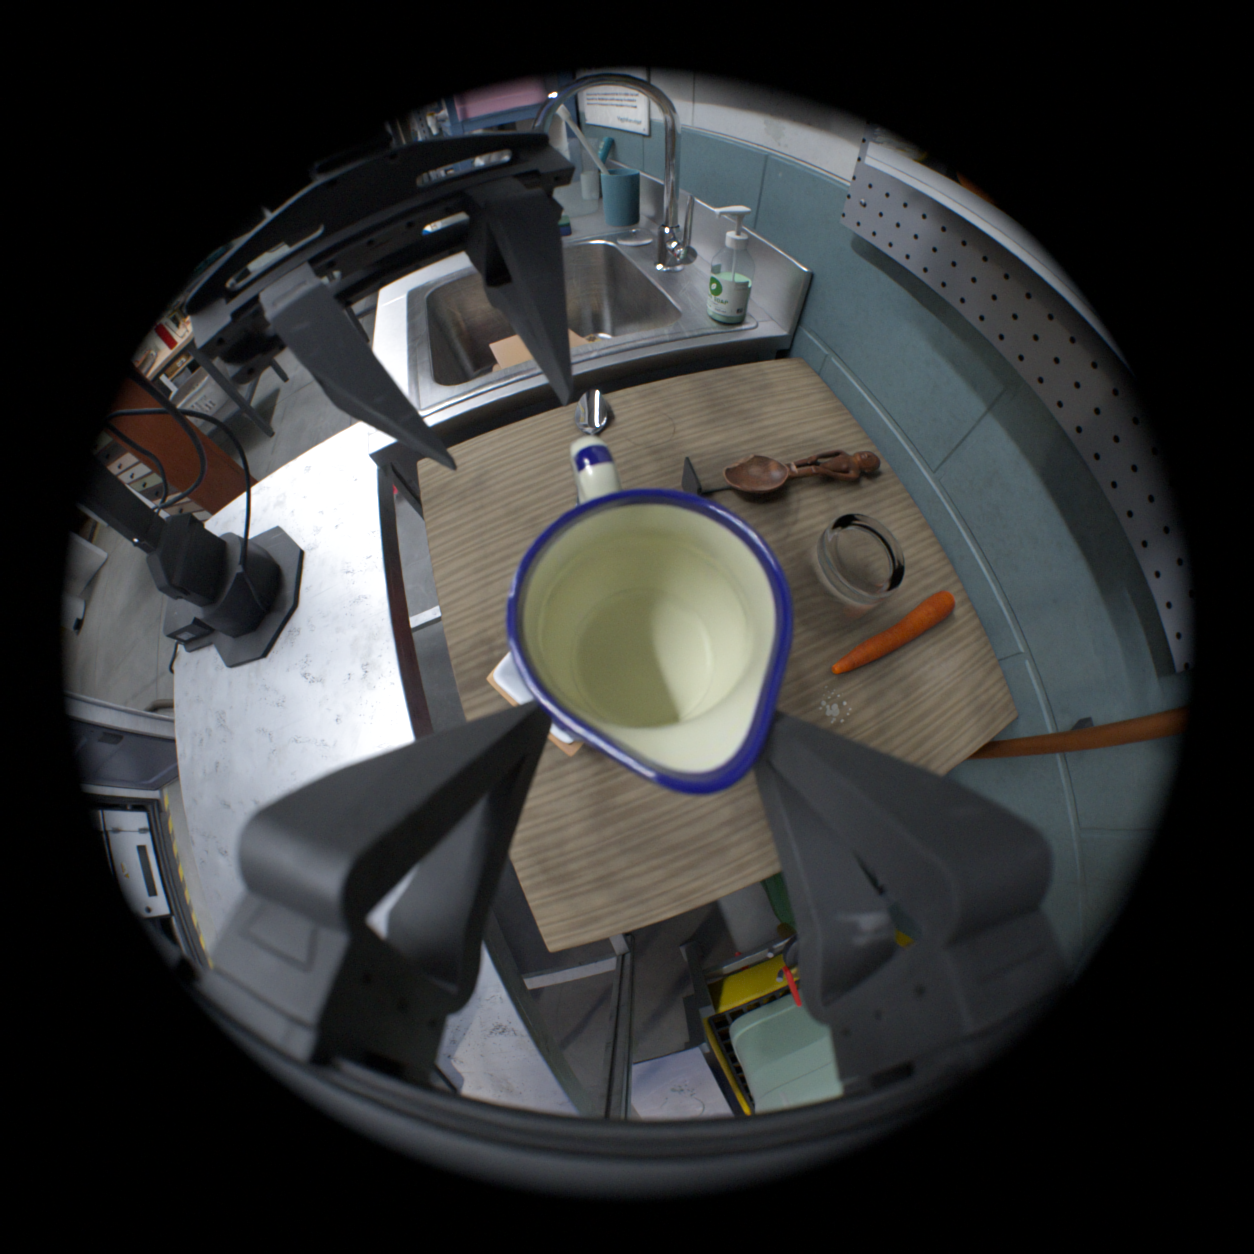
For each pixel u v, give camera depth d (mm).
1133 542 151
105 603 1468
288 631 425
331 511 473
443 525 417
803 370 476
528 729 92
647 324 611
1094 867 217
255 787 368
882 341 346
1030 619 300
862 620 372
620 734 92
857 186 214
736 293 424
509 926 1026
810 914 62
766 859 315
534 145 84
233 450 1688
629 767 82
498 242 92
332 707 396
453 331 658
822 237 323
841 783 57
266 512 485
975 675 351
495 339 724
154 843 1023
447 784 57
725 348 478
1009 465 268
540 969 984
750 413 450
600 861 320
